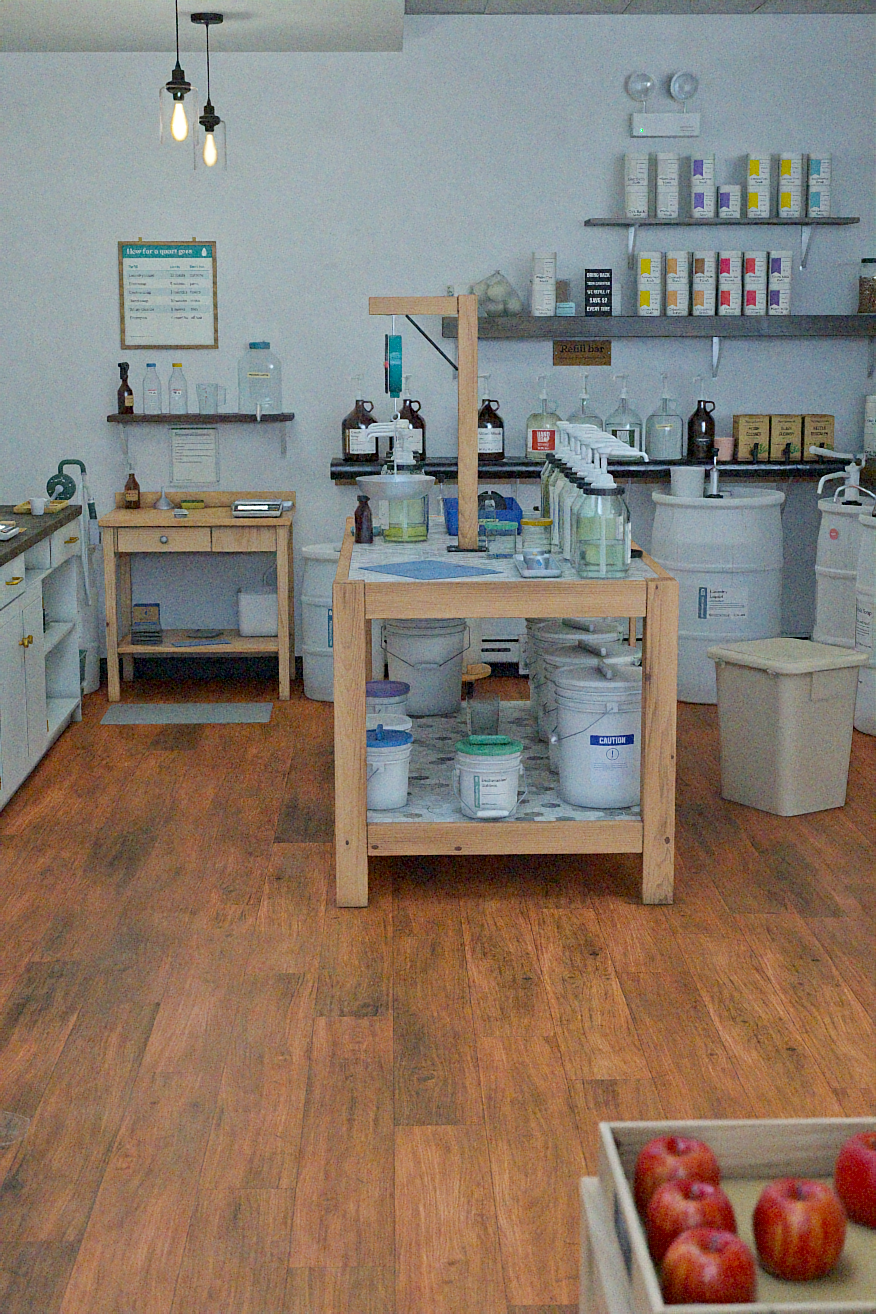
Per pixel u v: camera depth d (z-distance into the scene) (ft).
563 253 28.017
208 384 28.040
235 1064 14.038
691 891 18.190
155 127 27.589
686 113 27.442
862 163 27.885
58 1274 10.974
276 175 27.740
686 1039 14.484
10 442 28.320
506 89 27.600
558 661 19.281
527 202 27.880
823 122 27.773
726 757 21.505
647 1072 13.857
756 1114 13.123
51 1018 14.973
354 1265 11.063
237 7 23.451
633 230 27.965
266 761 23.560
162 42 26.431
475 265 28.020
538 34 27.478
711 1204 5.005
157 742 24.634
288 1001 15.321
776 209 27.972
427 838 17.643
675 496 26.882
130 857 19.412
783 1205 5.017
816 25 27.538
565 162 27.794
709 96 27.677
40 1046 14.400
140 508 28.258
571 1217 11.639
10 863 19.217
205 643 27.441
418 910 17.646
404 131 27.672
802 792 20.899
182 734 25.098
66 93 27.482
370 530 20.220
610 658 19.124
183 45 26.734
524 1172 12.252
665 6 26.884
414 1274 10.956
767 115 27.740
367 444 27.444
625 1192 5.159
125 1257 11.169
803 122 27.767
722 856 19.357
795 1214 4.992
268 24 24.835
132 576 28.702
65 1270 11.020
